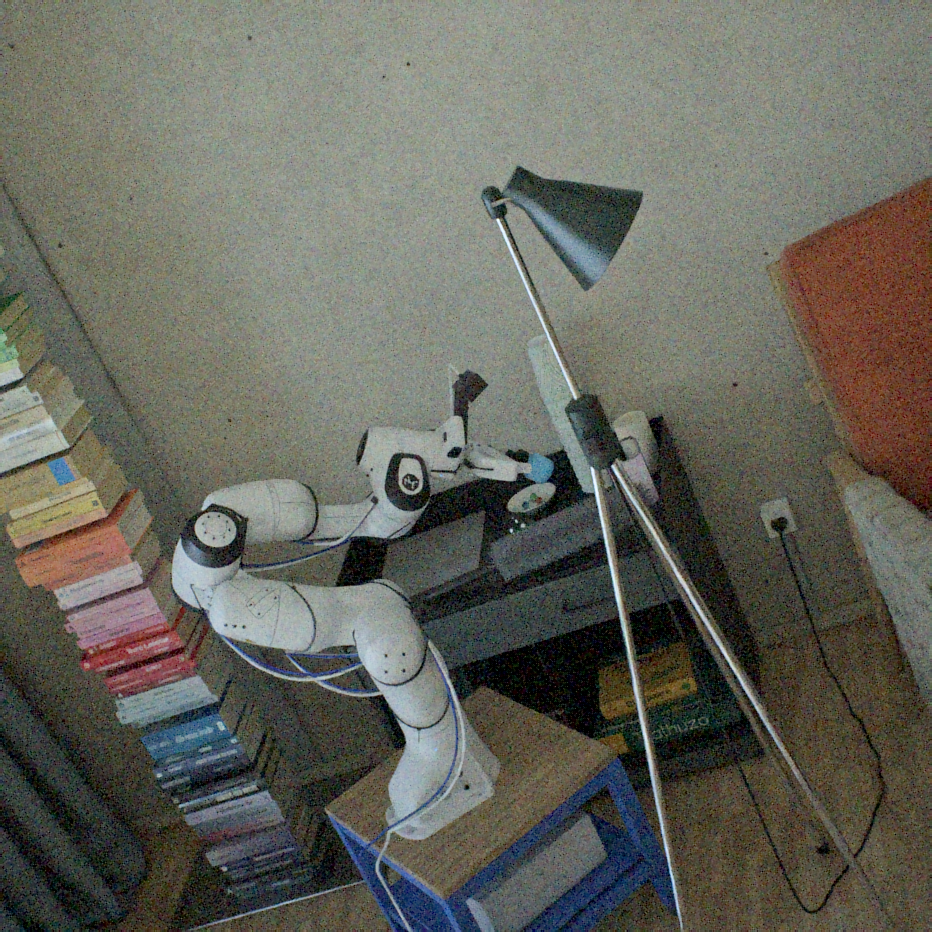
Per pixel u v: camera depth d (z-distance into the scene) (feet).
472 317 10.821
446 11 9.947
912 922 8.806
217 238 10.753
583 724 10.986
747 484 11.164
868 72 9.857
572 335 10.807
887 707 10.508
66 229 10.832
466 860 8.862
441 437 9.794
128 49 10.250
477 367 10.978
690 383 10.874
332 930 10.889
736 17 9.791
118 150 10.552
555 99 10.120
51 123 10.516
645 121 10.125
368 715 12.343
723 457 11.092
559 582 10.134
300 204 10.591
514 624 10.304
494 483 11.288
